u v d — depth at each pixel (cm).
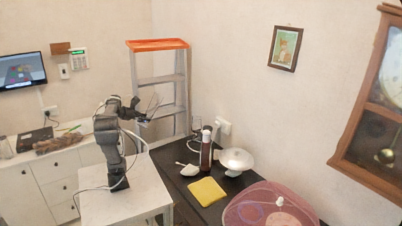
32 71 135.0
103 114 77.7
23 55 127.7
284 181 101.9
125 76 185.5
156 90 205.1
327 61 72.8
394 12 42.7
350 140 61.8
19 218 131.7
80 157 145.3
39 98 148.4
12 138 141.7
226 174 111.2
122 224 83.8
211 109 138.2
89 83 168.9
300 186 94.5
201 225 94.3
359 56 63.3
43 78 141.2
